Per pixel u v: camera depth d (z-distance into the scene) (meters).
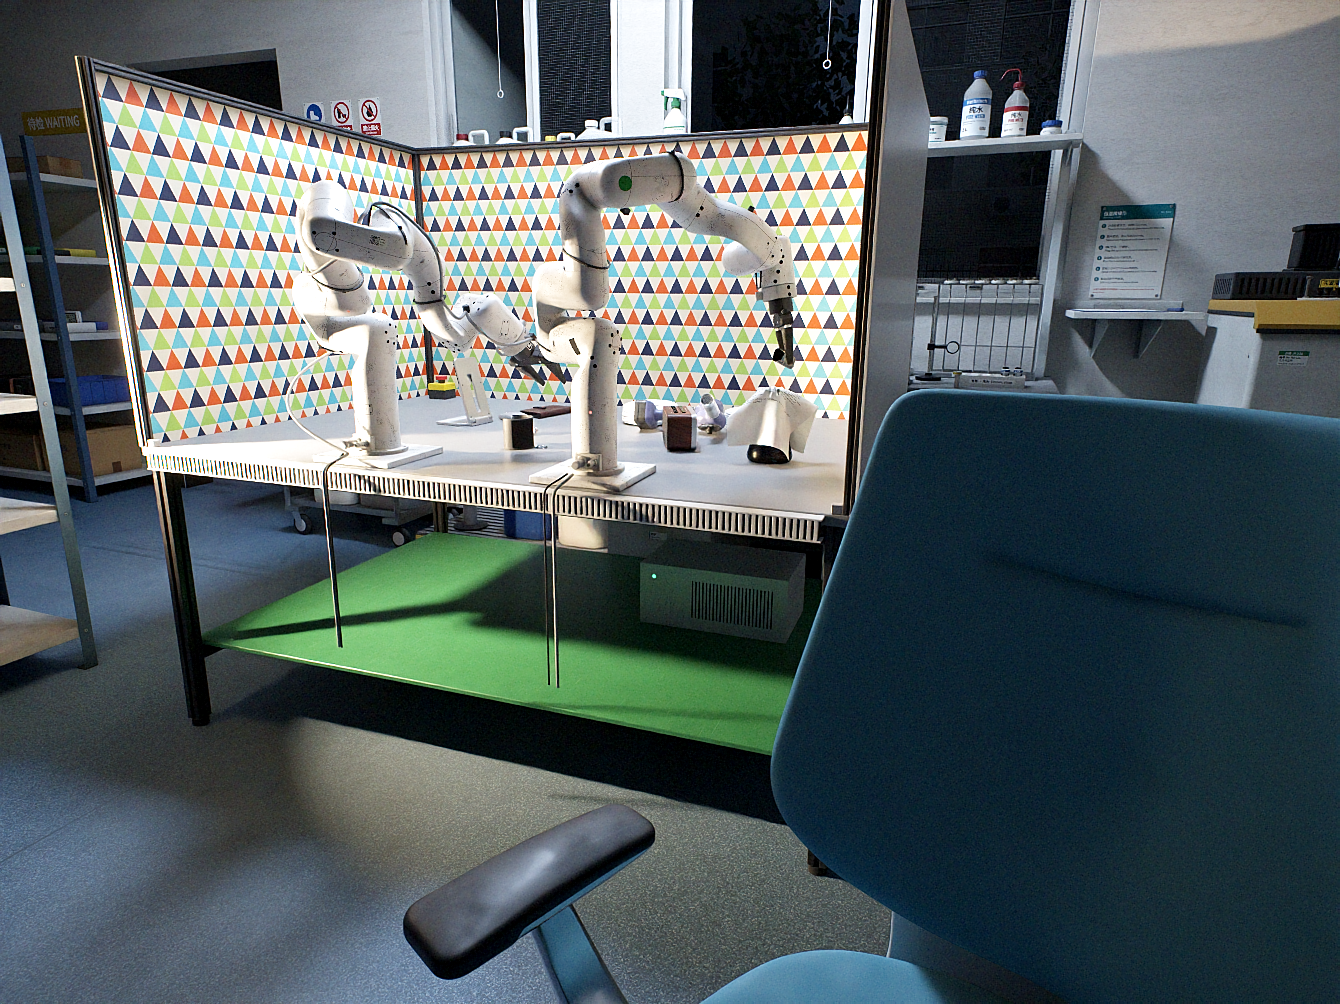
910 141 1.724
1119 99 2.656
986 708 0.633
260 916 1.515
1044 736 0.616
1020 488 0.623
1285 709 0.508
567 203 1.535
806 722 0.665
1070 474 0.606
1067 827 0.593
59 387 4.293
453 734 2.124
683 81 3.231
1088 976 0.565
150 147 1.940
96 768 1.975
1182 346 2.740
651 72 3.191
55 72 4.352
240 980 1.378
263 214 2.253
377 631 2.193
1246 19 2.500
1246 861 0.509
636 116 3.252
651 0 3.132
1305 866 0.482
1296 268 2.278
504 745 2.074
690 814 1.808
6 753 2.040
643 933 1.476
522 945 1.448
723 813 1.813
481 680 1.922
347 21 3.642
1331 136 2.487
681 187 1.506
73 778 1.936
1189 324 2.719
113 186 1.847
